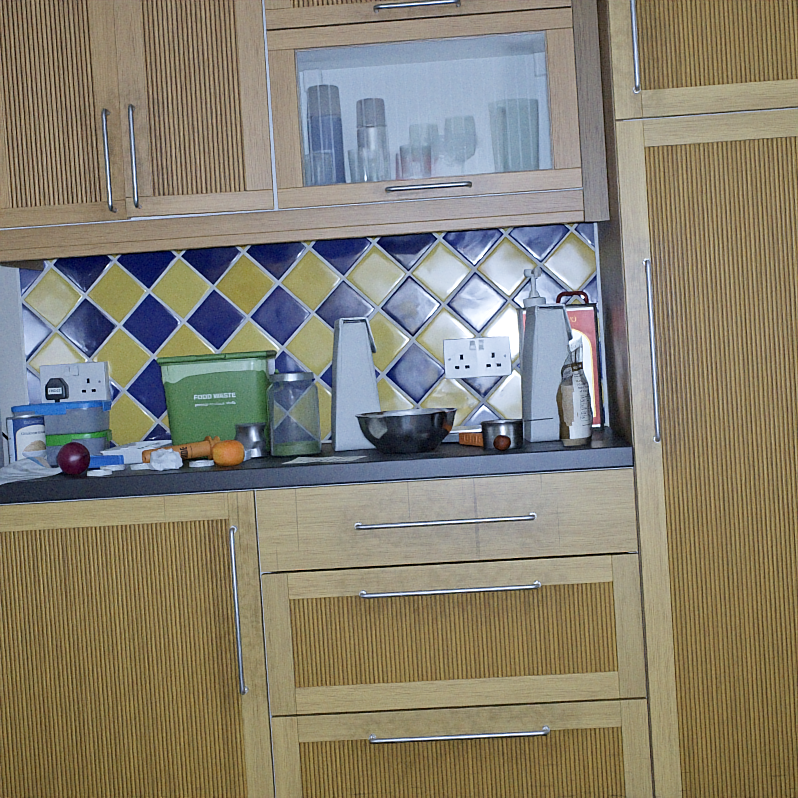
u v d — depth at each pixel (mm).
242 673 2875
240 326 3490
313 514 2891
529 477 2865
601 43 3013
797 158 2818
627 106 2827
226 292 3488
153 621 2922
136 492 2896
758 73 2816
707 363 2843
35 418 3218
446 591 2845
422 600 2892
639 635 2864
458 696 2889
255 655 2908
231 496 2898
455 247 3454
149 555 2919
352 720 2902
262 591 2903
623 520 2858
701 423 2849
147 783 2935
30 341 3518
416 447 2985
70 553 2926
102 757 2938
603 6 2913
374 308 3470
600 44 3039
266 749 2914
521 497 2867
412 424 2950
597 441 2998
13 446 3215
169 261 3493
